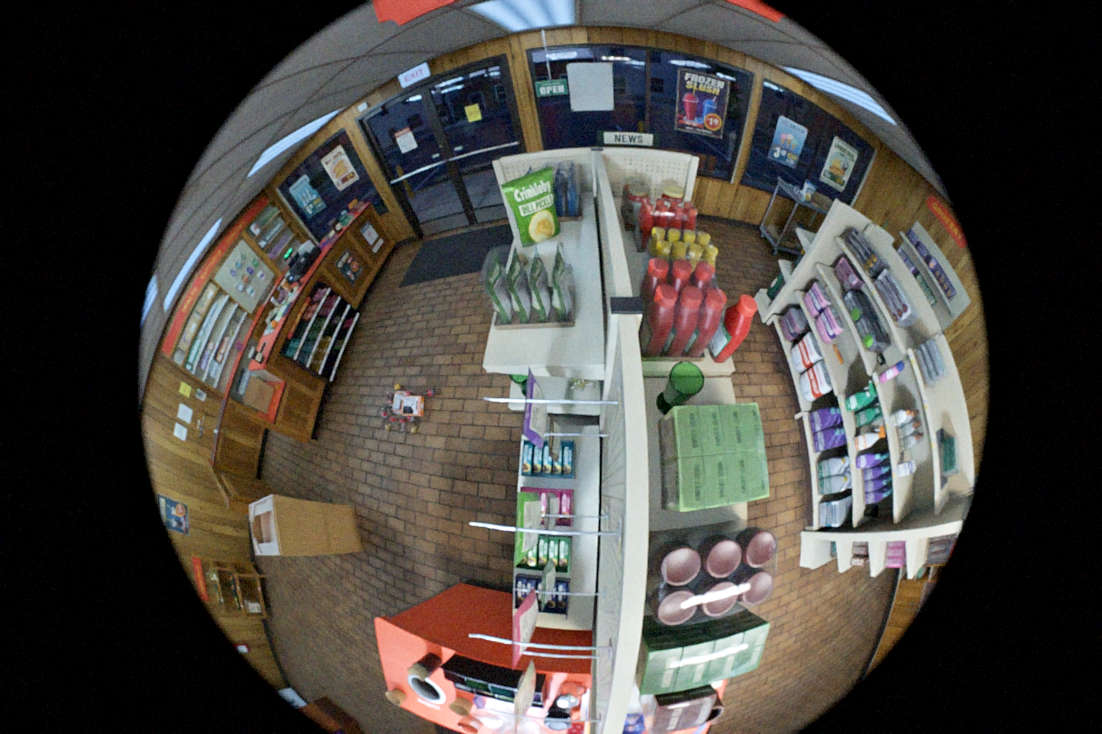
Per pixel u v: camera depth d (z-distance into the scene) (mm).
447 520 1508
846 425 964
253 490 1083
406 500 1581
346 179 1896
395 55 446
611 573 395
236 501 704
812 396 1330
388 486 1634
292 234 2201
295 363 1587
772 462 1416
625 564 249
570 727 298
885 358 776
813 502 1119
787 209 2061
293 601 991
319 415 1978
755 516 1283
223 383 1306
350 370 2181
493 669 451
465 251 2707
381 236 2681
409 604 1206
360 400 2002
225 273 1093
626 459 305
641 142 1822
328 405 2032
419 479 1647
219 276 994
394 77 881
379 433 1836
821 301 1185
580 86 1361
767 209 2188
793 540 1125
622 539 301
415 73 919
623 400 347
